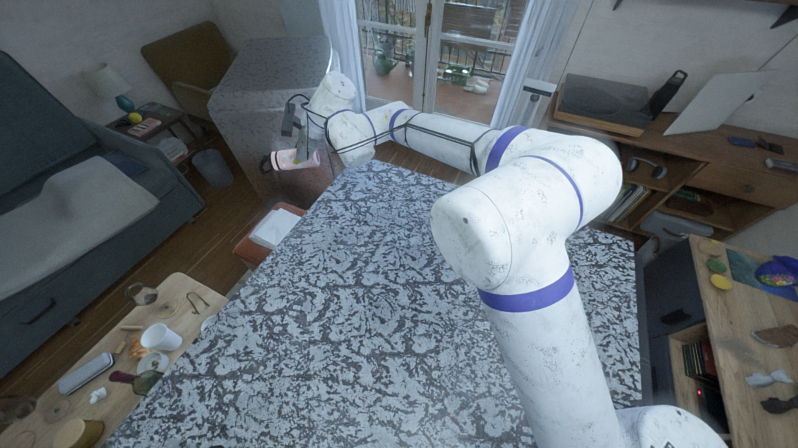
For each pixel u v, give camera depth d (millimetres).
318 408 785
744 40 1313
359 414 775
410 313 949
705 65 1428
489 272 318
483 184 342
